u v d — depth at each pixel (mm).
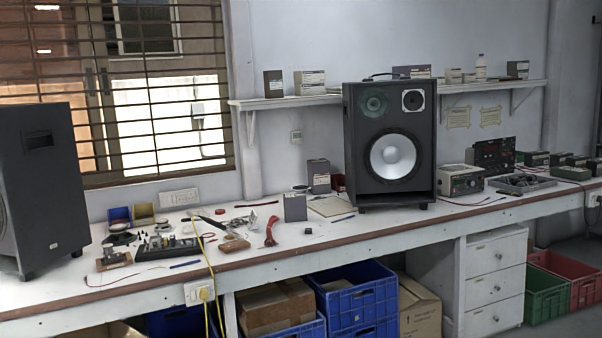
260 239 1866
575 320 2544
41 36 2045
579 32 3364
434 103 1990
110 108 2231
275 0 2394
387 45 2718
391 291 2122
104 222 2226
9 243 1550
